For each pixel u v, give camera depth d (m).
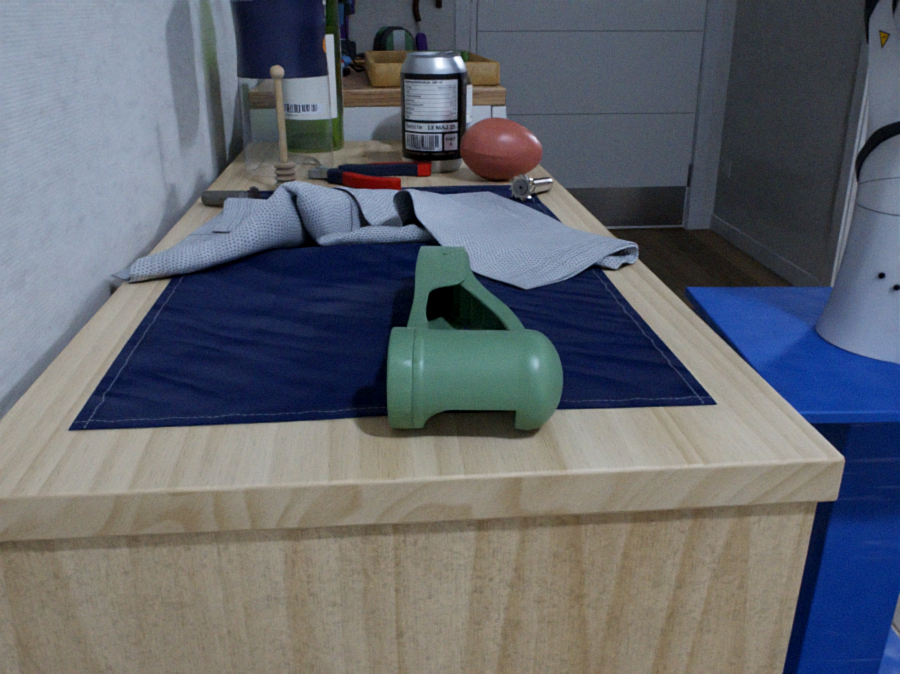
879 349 0.803
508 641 0.335
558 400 0.318
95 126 0.513
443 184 0.783
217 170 0.902
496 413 0.344
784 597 0.338
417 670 0.336
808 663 0.961
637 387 0.364
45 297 0.429
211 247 0.516
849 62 2.621
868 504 0.879
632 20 3.423
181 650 0.323
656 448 0.316
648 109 3.566
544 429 0.331
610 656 0.342
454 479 0.298
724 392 0.361
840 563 0.907
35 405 0.352
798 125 2.961
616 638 0.339
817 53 2.812
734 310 0.938
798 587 0.336
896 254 0.781
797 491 0.312
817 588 0.920
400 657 0.333
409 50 1.434
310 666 0.331
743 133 3.415
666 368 0.383
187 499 0.292
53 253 0.441
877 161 0.778
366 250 0.541
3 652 0.317
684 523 0.320
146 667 0.325
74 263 0.471
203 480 0.296
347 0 1.909
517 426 0.319
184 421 0.336
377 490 0.297
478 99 1.061
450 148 0.823
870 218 0.794
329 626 0.324
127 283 0.507
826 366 0.792
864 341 0.812
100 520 0.293
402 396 0.309
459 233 0.550
